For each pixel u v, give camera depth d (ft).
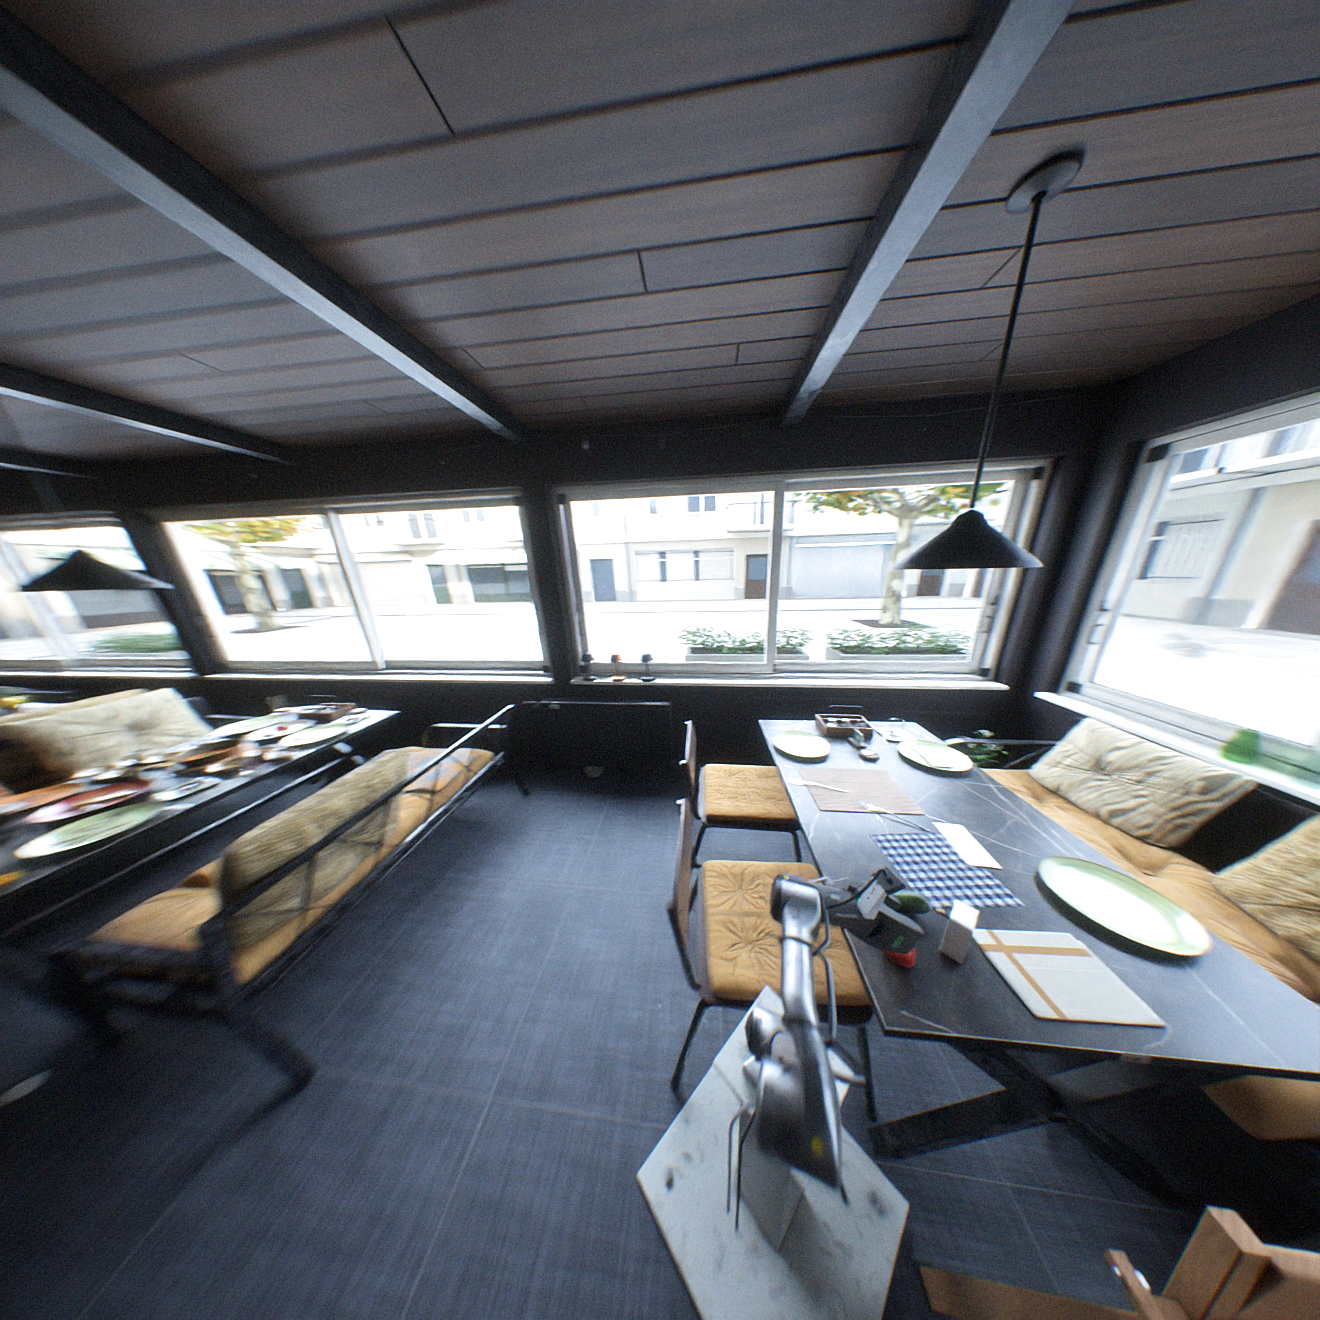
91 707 5.762
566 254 2.541
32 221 2.210
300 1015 3.444
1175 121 1.859
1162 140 1.943
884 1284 2.068
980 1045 1.837
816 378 3.845
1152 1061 1.750
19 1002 3.616
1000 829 3.223
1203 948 2.152
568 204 2.196
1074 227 2.440
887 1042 3.135
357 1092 2.919
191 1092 2.945
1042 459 5.190
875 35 1.528
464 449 5.887
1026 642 5.854
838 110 1.777
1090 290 3.020
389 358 3.287
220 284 2.717
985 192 2.192
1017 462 5.236
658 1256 2.187
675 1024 3.299
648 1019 3.341
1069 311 3.270
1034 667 5.859
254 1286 2.129
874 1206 2.318
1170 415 4.128
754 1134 2.027
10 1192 2.482
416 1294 2.092
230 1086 2.974
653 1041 3.184
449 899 4.633
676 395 4.652
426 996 3.572
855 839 3.153
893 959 2.139
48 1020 3.459
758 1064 1.897
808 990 1.328
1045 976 2.068
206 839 5.830
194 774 4.513
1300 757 3.378
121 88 1.629
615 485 5.981
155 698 6.375
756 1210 2.260
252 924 2.875
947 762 4.237
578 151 1.920
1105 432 4.794
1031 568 5.556
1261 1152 2.508
